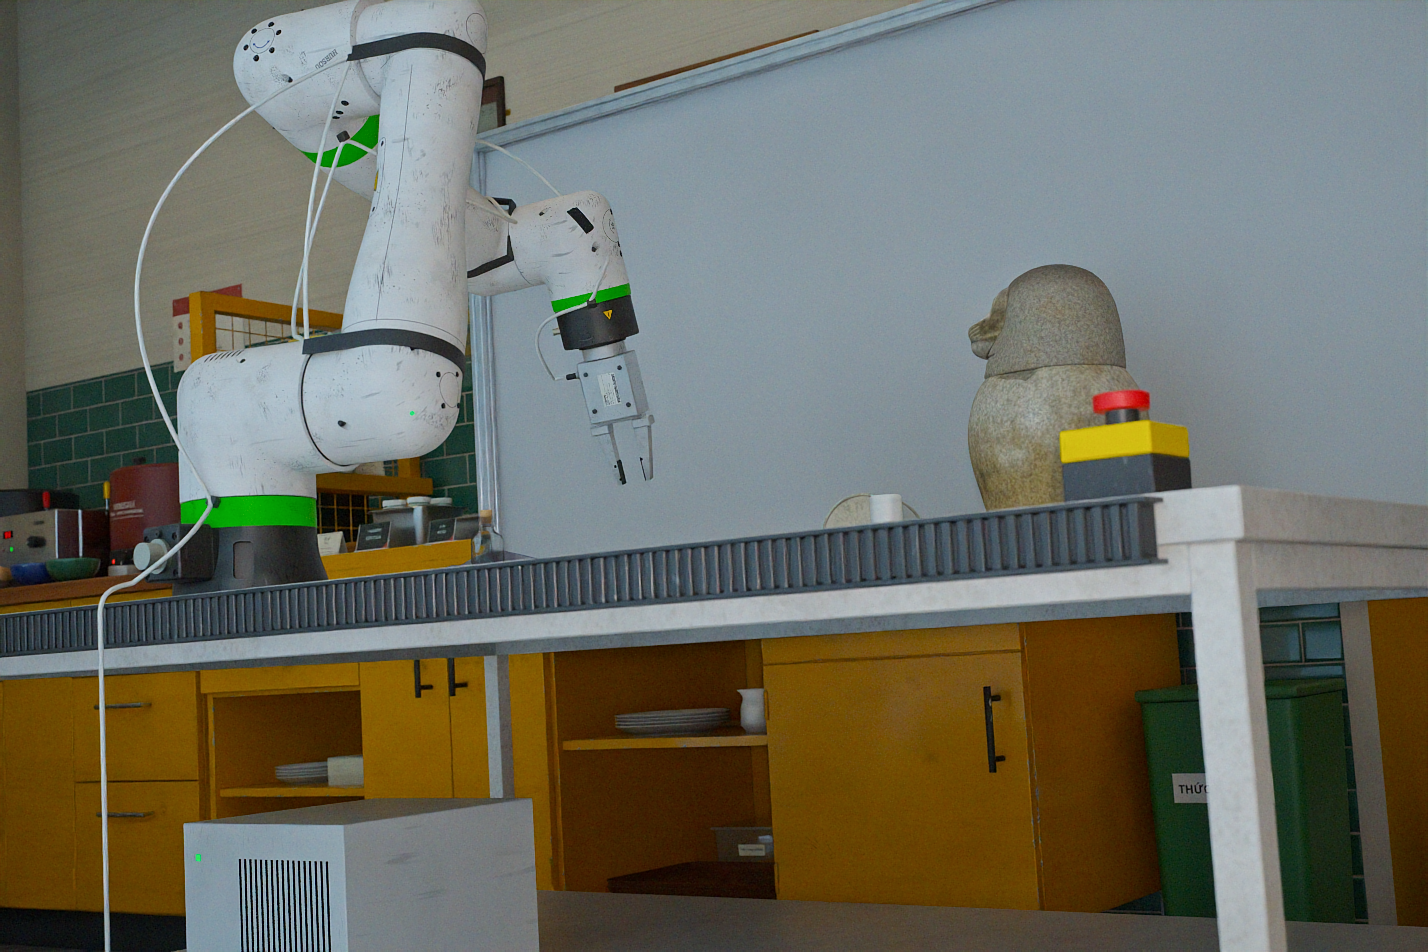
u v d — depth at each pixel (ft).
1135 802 10.590
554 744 11.435
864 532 4.226
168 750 13.602
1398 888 10.746
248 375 5.948
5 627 6.301
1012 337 7.681
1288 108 8.136
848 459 9.445
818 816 10.229
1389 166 7.859
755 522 9.781
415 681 11.858
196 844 7.584
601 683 11.835
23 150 18.776
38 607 14.596
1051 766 9.722
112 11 18.037
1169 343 8.421
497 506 10.882
